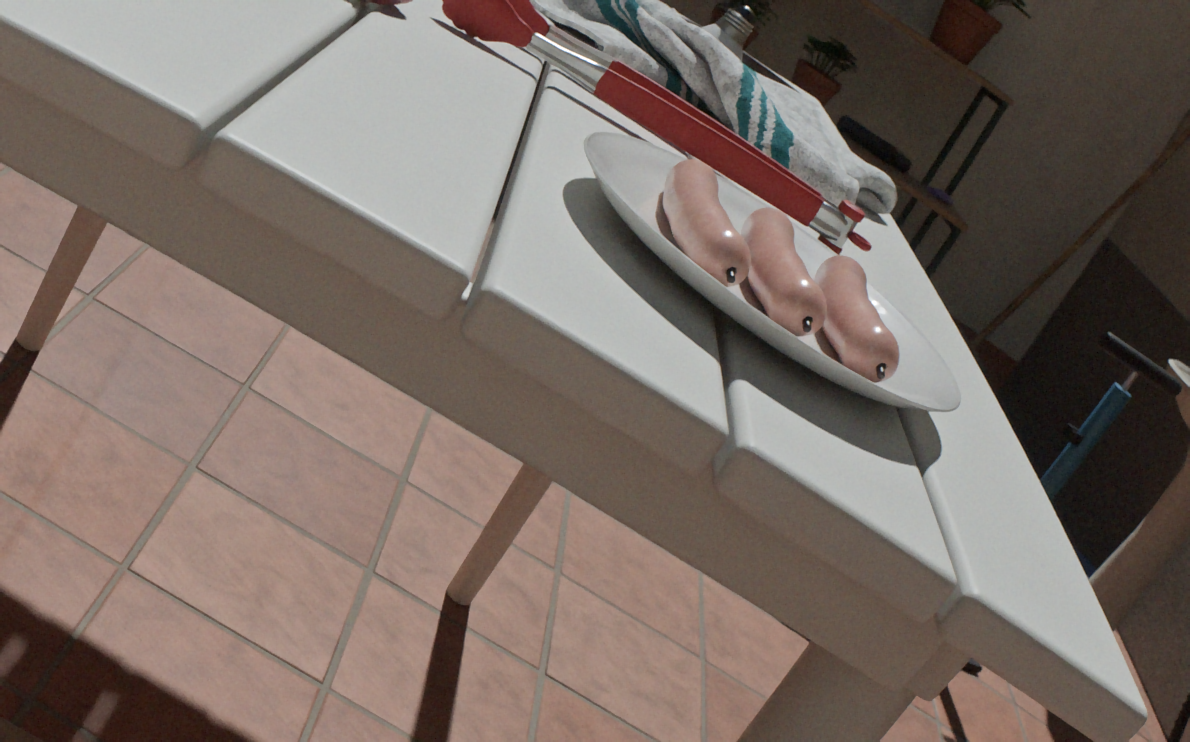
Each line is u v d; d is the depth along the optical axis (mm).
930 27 3527
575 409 476
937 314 722
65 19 477
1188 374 2207
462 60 679
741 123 817
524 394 481
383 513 1755
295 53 564
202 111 454
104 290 1941
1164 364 2913
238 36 545
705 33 862
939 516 455
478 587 1634
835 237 700
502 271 446
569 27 920
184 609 1445
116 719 1276
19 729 585
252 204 449
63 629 1349
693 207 528
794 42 3716
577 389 432
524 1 773
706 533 474
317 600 1548
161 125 450
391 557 1678
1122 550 2244
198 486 1641
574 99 722
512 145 585
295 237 449
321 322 500
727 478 424
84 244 1637
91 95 455
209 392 1828
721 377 459
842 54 3240
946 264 3776
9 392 1646
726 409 454
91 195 514
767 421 441
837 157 834
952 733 1905
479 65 686
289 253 494
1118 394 1833
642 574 1901
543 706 1549
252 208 450
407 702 1461
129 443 1657
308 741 1352
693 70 857
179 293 2024
